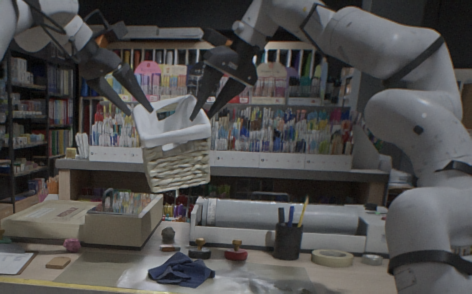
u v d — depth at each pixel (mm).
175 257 1390
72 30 1126
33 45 1076
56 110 7181
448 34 7618
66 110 7662
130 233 1575
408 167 8183
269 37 1147
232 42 1197
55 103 7129
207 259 1510
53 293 1243
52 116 7070
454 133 811
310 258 1550
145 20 8348
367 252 1572
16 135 6222
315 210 1620
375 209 1767
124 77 1147
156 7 8267
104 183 3771
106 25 1170
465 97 1659
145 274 1346
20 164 6156
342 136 3022
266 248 1623
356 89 5243
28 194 6675
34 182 6685
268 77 3261
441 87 917
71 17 1042
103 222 1582
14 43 5633
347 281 1335
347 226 1602
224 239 1641
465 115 1665
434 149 820
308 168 3053
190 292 1212
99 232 1593
